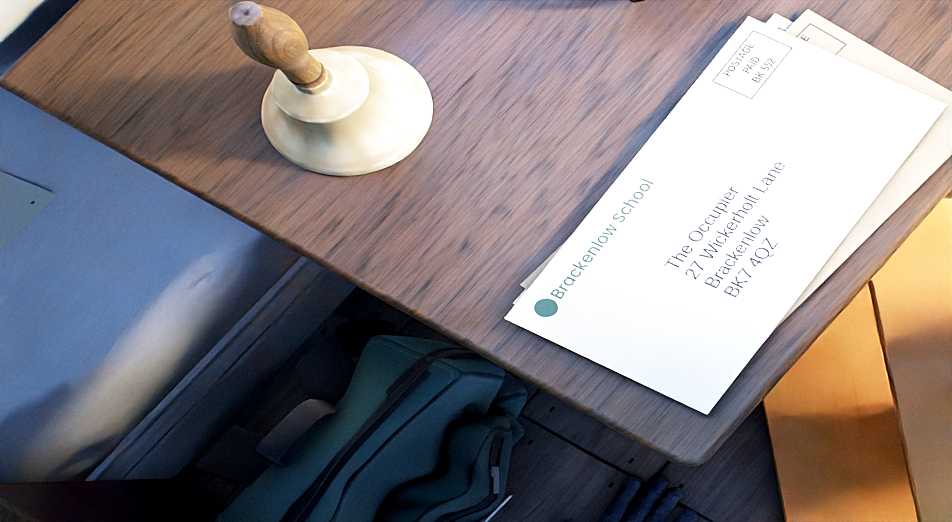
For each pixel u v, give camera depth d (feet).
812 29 2.432
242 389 4.847
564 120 2.425
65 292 3.418
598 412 2.333
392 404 3.816
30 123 2.777
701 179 2.385
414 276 2.380
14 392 3.590
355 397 3.805
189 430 4.707
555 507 4.890
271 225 2.402
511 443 4.531
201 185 2.417
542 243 2.386
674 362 2.327
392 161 2.406
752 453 4.909
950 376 2.935
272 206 2.408
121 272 3.586
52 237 3.173
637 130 2.419
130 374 4.125
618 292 2.351
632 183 2.385
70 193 3.097
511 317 2.345
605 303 2.348
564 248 2.366
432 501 4.321
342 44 2.458
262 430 4.962
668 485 4.895
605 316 2.344
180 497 4.698
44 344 3.530
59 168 2.985
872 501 4.821
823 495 4.828
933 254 2.983
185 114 2.441
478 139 2.422
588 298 2.350
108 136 2.437
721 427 2.323
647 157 2.393
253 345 4.641
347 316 5.051
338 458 3.772
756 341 2.331
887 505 4.817
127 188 3.290
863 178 2.378
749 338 2.332
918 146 2.392
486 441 4.346
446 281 2.378
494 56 2.448
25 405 3.699
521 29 2.456
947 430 2.915
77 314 3.557
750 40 2.425
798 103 2.404
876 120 2.395
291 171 2.419
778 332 2.350
